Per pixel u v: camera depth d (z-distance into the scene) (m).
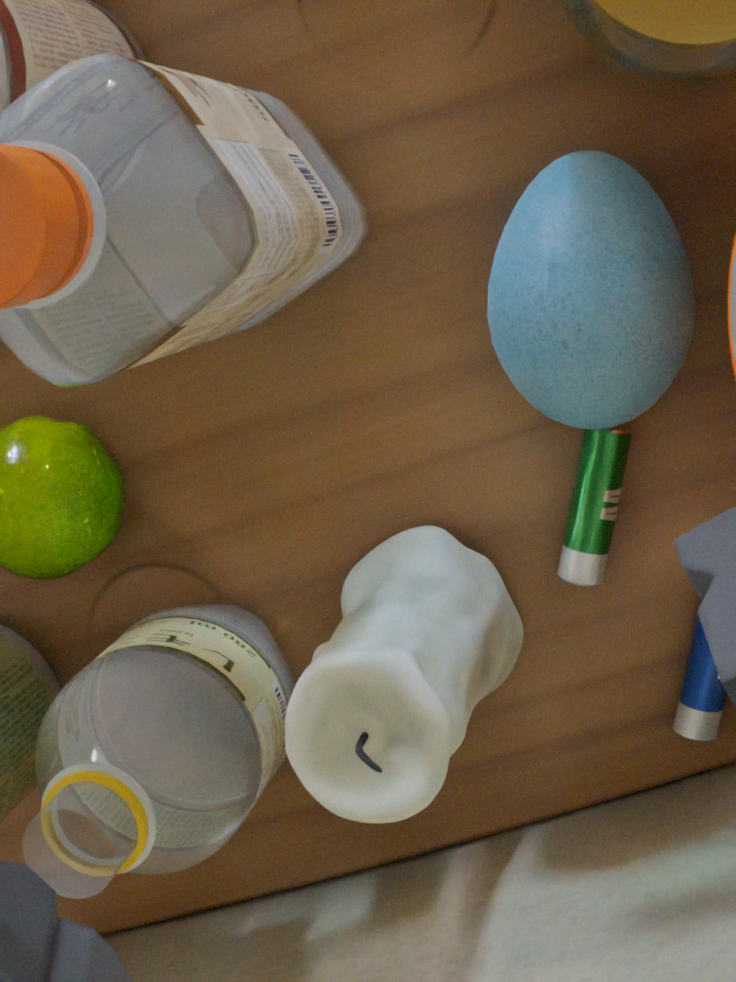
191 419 0.465
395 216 0.439
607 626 0.454
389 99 0.432
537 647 0.460
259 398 0.459
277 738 0.436
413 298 0.444
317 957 0.435
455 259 0.439
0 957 0.094
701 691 0.438
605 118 0.422
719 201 0.421
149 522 0.475
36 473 0.429
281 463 0.462
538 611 0.457
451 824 0.478
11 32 0.342
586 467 0.432
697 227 0.424
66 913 0.513
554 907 0.409
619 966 0.360
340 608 0.469
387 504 0.459
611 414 0.394
